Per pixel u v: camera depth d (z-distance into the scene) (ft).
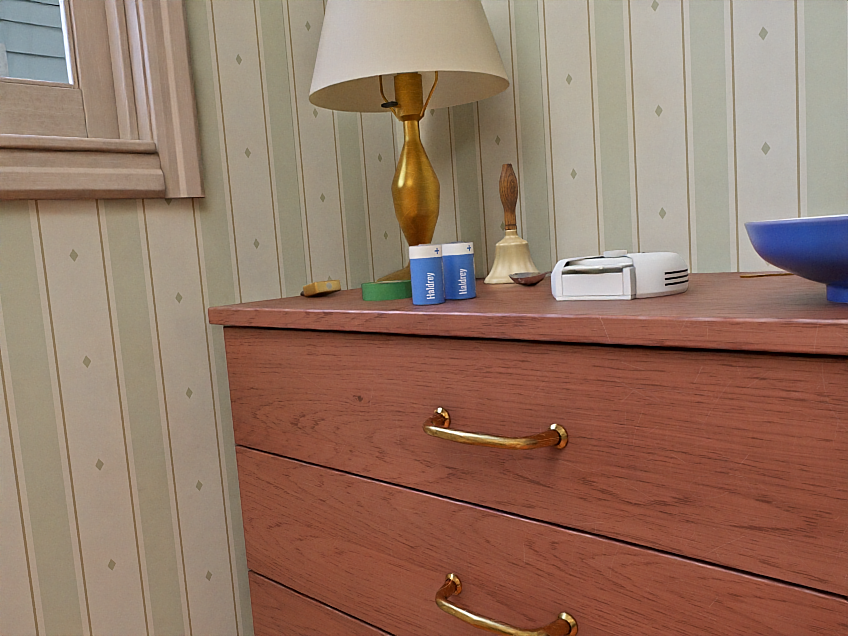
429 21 2.909
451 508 2.329
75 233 2.954
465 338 2.212
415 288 2.477
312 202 3.791
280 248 3.657
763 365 1.615
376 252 4.116
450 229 4.018
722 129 2.962
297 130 3.713
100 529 3.054
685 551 1.798
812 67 2.713
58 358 2.919
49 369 2.896
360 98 3.642
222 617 3.474
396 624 2.588
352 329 2.489
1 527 2.787
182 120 3.210
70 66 3.149
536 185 3.602
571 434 1.983
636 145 3.221
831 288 1.745
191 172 3.244
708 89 2.980
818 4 2.674
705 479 1.739
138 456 3.163
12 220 2.788
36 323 2.858
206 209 3.364
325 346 2.663
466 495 2.277
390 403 2.463
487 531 2.237
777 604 1.660
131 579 3.153
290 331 2.798
